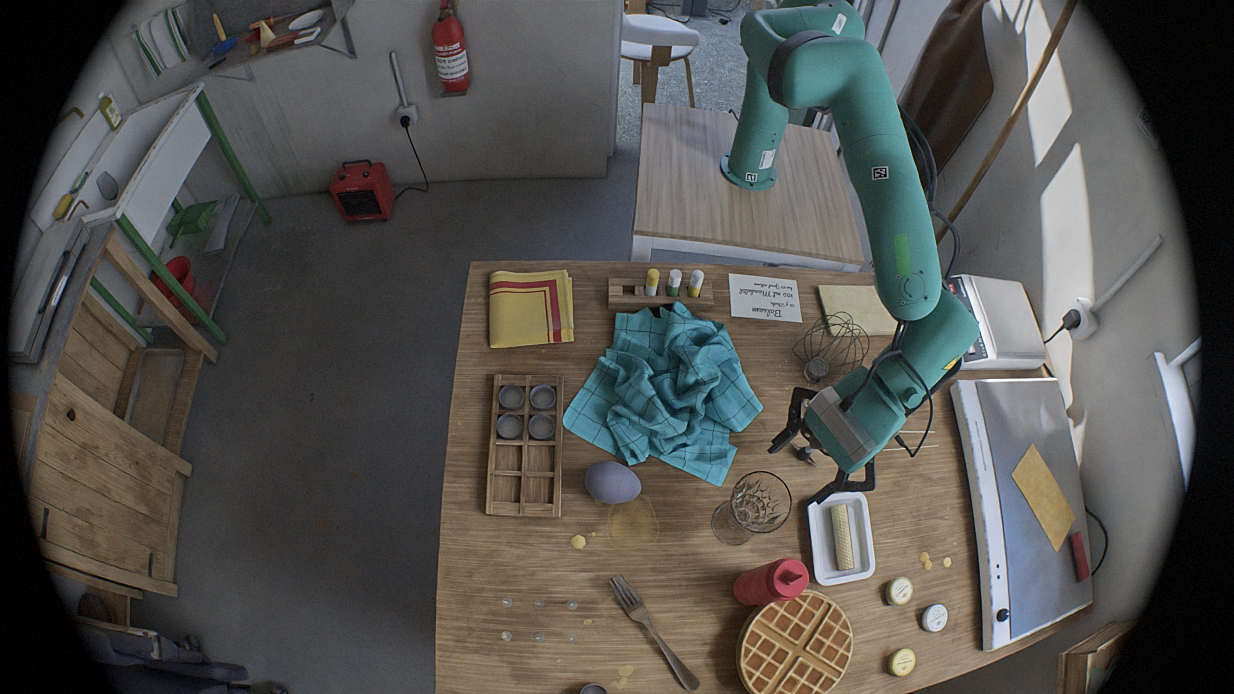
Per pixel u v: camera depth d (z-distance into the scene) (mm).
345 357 1811
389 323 1880
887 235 484
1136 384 621
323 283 1959
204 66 1253
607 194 2185
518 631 680
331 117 1826
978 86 1022
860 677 641
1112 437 685
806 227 1040
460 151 2069
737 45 2850
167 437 1509
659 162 1108
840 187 1105
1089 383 771
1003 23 862
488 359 873
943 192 1332
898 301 494
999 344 849
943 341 516
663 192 1066
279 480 1587
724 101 2539
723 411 815
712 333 880
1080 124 702
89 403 1019
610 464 745
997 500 726
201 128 1482
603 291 939
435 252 2030
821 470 799
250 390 1734
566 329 866
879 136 498
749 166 1042
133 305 1692
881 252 493
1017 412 799
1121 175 610
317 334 1852
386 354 1822
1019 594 639
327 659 1324
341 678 1300
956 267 1304
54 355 837
